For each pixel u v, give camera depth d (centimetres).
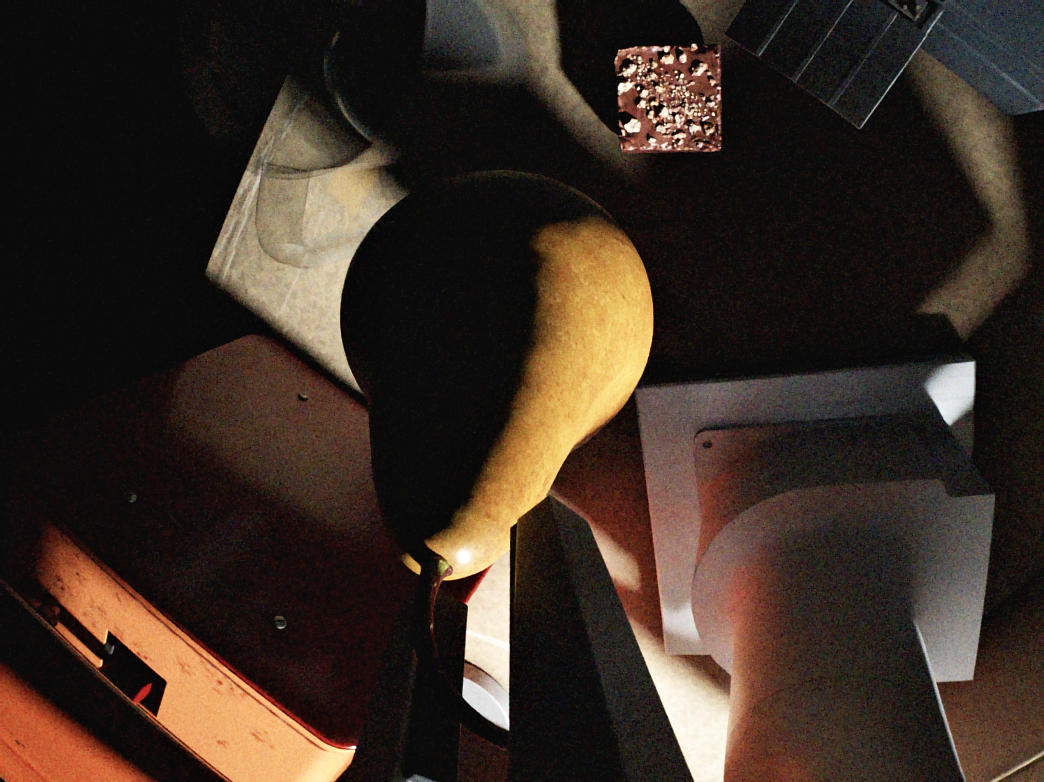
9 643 22.7
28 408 192.7
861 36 23.8
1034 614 32.5
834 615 22.8
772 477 30.6
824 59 24.6
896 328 33.5
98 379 177.0
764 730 19.6
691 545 39.0
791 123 32.0
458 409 10.7
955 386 31.8
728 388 35.5
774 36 24.9
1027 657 30.9
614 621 7.6
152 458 31.4
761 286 35.0
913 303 32.8
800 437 33.6
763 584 27.3
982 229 30.6
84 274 167.0
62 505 26.5
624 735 5.7
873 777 15.7
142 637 27.0
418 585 9.4
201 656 25.8
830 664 20.4
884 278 32.9
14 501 27.2
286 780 27.2
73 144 155.4
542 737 6.3
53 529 26.7
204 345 47.6
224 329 46.5
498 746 7.6
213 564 28.7
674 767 5.8
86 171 156.5
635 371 14.8
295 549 32.0
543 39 34.4
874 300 33.4
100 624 28.0
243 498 32.7
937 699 19.8
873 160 31.3
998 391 32.6
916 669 20.3
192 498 30.9
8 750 26.1
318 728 25.1
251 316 45.4
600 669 6.4
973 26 22.3
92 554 26.0
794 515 28.8
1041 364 31.4
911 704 18.4
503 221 13.1
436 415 10.7
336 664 28.0
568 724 6.2
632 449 40.1
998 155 29.2
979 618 27.4
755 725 20.2
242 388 39.2
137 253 158.7
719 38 31.8
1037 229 29.6
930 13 23.3
